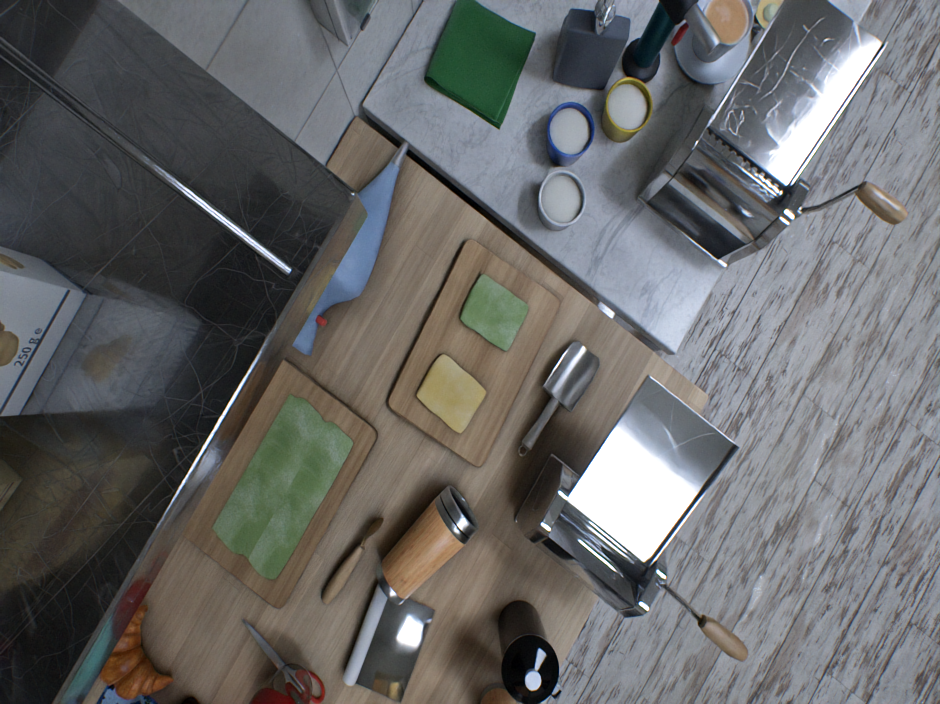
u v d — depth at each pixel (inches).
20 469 11.88
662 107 30.81
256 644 29.51
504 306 29.37
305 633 29.55
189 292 12.06
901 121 67.19
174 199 12.14
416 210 30.48
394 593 27.08
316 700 29.21
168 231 12.11
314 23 23.02
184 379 11.99
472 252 29.82
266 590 29.04
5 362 10.85
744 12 28.72
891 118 67.20
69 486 11.88
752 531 65.14
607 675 64.37
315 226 12.14
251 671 29.45
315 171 12.18
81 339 12.00
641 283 30.42
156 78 12.24
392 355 30.16
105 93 12.22
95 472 11.89
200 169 12.17
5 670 11.72
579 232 30.50
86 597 11.79
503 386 29.55
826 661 64.62
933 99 67.33
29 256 11.56
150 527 11.86
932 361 66.08
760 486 65.35
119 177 12.15
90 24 12.27
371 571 29.71
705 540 65.06
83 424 11.93
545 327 29.69
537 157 30.65
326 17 22.04
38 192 12.12
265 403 29.42
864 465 65.54
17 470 11.88
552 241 30.47
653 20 27.07
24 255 11.40
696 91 30.86
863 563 65.09
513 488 29.93
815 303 66.25
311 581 29.66
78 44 12.25
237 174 12.17
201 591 29.60
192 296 12.06
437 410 29.17
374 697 29.45
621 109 29.29
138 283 12.06
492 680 29.53
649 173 30.66
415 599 29.67
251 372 12.06
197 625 29.53
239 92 20.90
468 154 30.63
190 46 17.51
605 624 64.59
